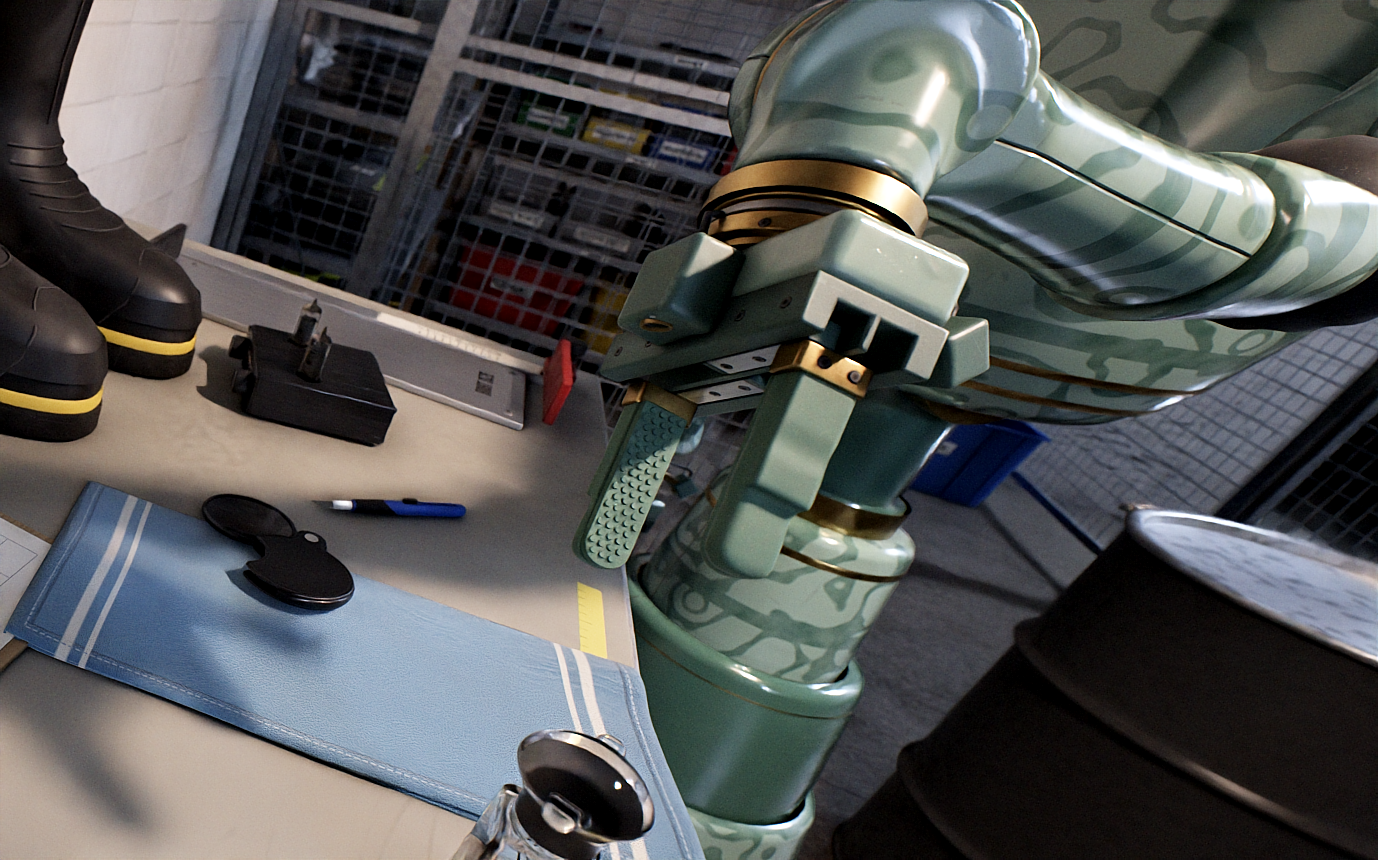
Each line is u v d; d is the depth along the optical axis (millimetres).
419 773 473
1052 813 1432
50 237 817
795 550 938
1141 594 1377
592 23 3706
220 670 513
